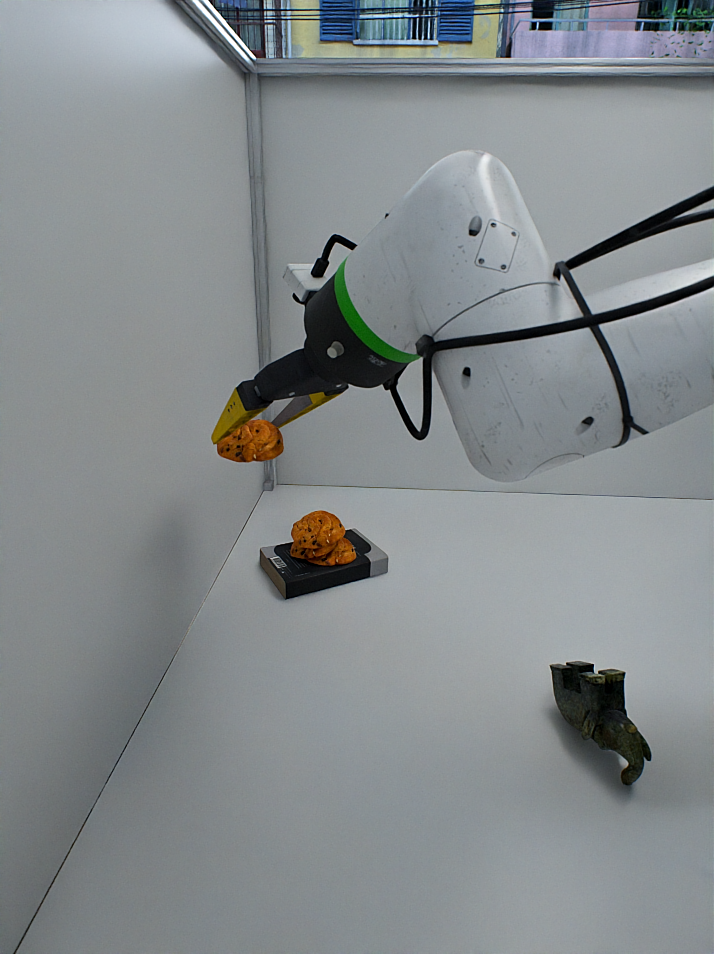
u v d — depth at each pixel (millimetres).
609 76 951
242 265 991
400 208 430
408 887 479
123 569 588
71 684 498
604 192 1012
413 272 421
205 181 792
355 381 526
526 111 975
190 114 728
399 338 471
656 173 997
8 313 401
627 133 978
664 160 989
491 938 445
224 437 664
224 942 441
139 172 593
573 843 516
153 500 656
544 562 960
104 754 561
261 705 662
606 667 727
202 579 837
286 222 1058
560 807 548
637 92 957
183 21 695
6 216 396
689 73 929
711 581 913
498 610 835
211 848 508
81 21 479
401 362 503
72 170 473
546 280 397
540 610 836
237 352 979
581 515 1123
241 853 504
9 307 402
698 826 532
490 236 394
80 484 501
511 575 922
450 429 1179
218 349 875
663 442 1163
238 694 677
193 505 788
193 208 750
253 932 447
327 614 821
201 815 536
